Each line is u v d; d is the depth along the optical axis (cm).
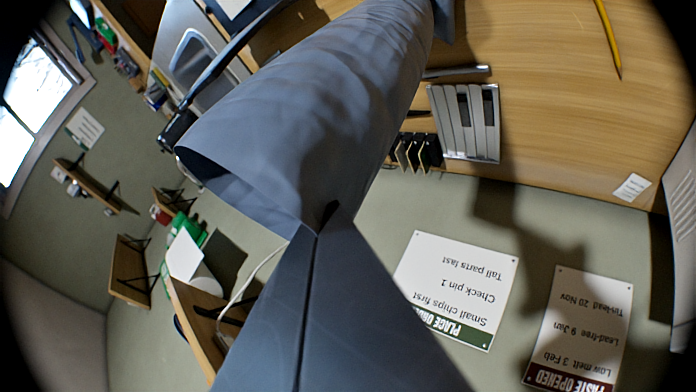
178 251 58.6
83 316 83.3
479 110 29.7
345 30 8.9
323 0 25.9
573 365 18.8
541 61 18.8
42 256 67.1
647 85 10.9
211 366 21.4
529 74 21.1
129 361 62.5
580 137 22.5
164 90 82.8
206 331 28.9
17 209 51.1
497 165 36.9
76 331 68.7
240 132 6.1
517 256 32.3
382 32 9.2
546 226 32.0
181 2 33.5
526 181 35.5
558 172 29.4
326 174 6.9
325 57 7.7
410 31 10.4
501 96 26.1
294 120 6.3
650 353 12.0
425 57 12.0
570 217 30.3
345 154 7.5
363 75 8.0
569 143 24.4
